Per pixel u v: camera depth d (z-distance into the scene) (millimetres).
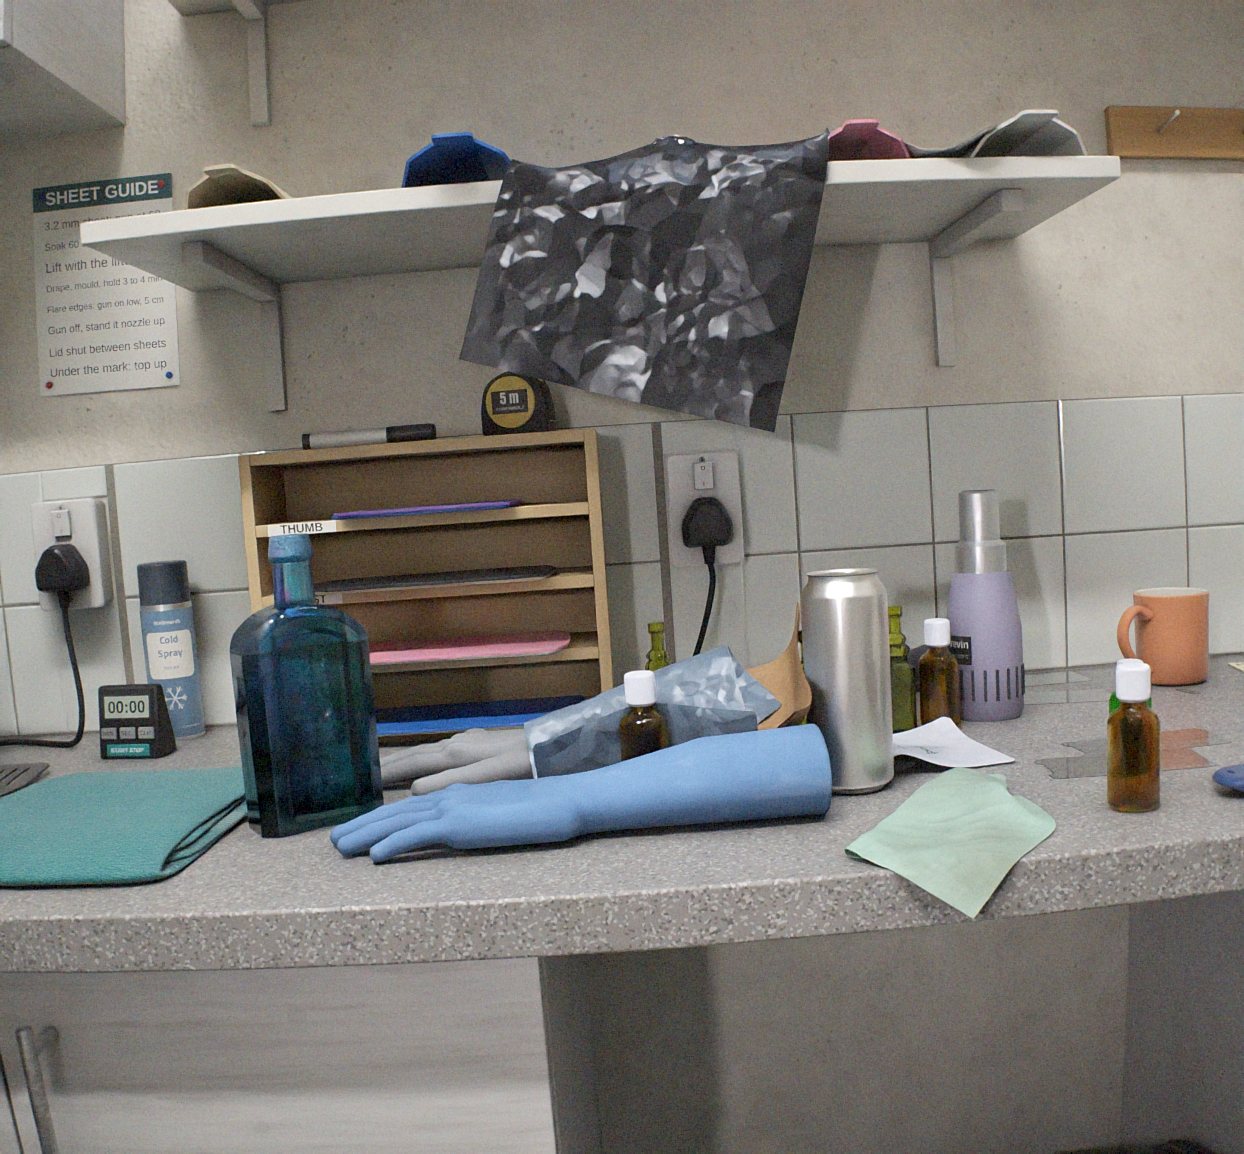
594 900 730
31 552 1315
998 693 1111
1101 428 1324
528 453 1306
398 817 830
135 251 1048
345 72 1272
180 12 1246
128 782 1019
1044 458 1326
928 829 800
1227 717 1053
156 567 1250
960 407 1319
